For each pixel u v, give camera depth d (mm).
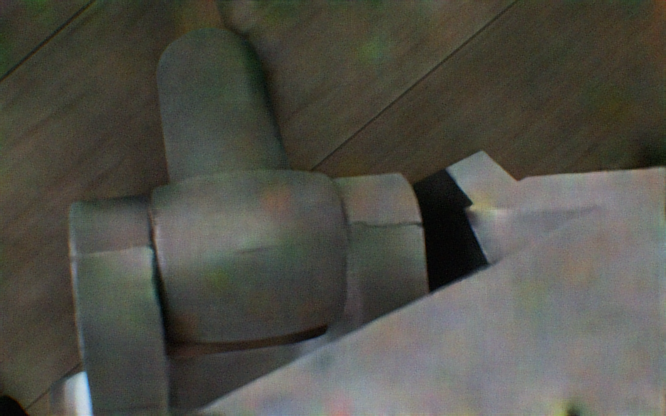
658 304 51
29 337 150
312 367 64
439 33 149
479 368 54
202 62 104
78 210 84
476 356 55
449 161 157
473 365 54
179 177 93
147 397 84
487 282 63
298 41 145
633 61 159
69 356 153
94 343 81
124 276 82
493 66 153
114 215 84
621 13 156
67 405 104
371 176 92
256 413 61
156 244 86
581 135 161
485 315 58
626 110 162
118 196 146
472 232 99
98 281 81
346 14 145
